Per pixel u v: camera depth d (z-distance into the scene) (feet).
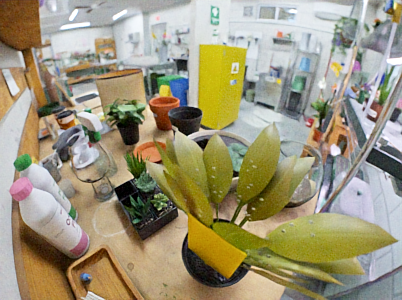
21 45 1.690
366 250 0.244
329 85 8.982
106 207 1.192
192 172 0.649
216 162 0.676
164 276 0.831
